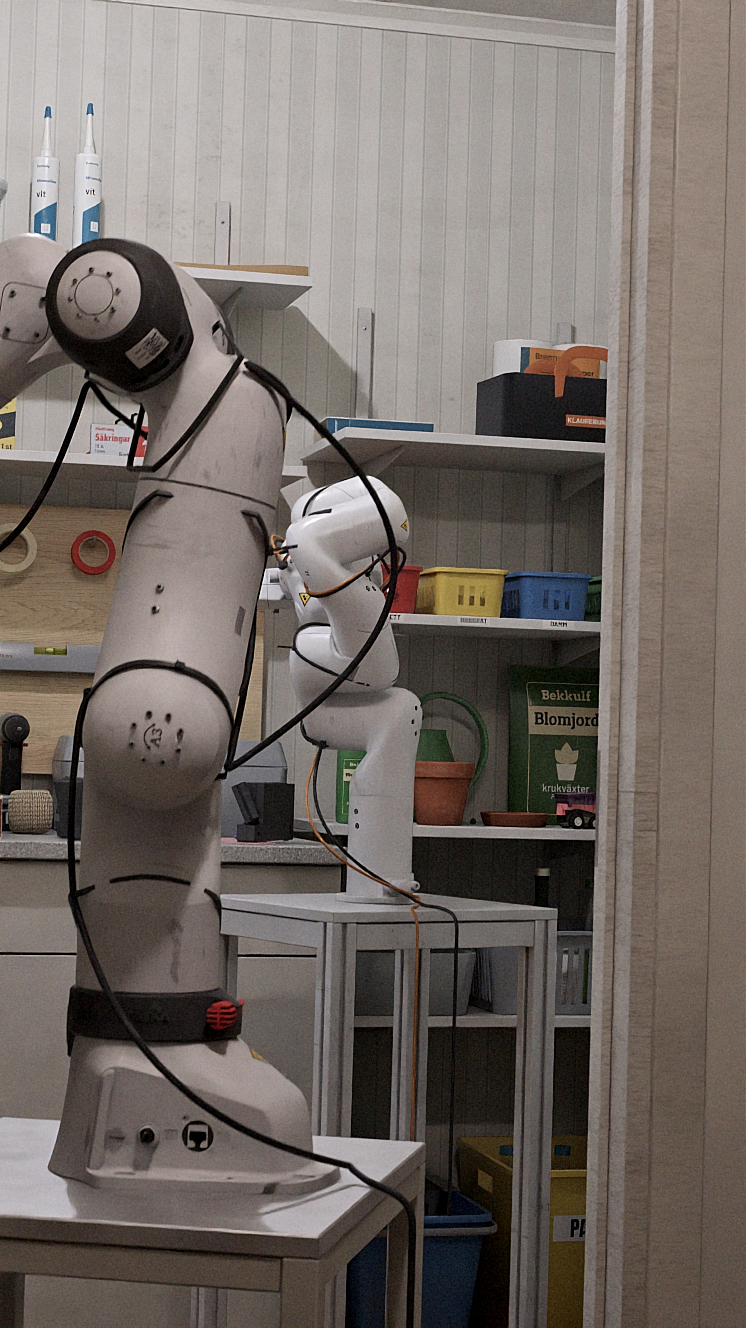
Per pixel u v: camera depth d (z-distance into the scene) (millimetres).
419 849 4665
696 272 2658
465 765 4356
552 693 4629
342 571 3426
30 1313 3888
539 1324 3510
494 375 4640
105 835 1912
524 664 4728
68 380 4529
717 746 2660
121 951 1852
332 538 3429
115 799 1914
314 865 4037
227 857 3966
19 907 3904
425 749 4533
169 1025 1844
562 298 4769
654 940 2631
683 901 2633
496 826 4417
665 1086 2621
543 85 4773
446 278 4713
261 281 4347
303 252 4645
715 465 2657
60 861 3923
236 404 1878
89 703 1845
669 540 2641
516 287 4747
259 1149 1828
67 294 1854
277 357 4627
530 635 4552
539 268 4760
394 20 4686
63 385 4526
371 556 3728
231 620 1871
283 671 4611
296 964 4011
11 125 4517
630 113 2711
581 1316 4288
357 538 3436
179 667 1807
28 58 4529
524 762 4603
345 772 4314
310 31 4662
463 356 4716
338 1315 3326
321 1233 1665
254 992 3992
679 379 2650
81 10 4556
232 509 1872
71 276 1856
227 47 4621
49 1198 1762
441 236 4713
